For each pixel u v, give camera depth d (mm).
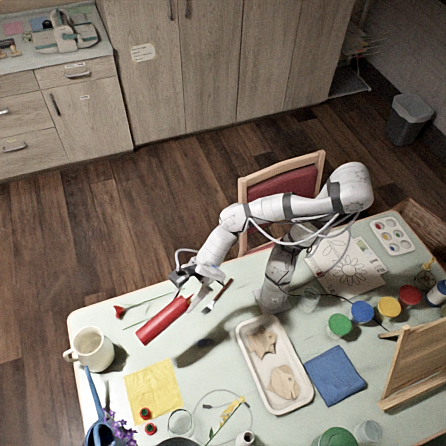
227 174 2953
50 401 1983
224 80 2826
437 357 1274
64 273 2415
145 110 2777
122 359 1391
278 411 1285
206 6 2371
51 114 2485
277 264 1248
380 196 2862
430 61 2979
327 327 1463
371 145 3186
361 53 3693
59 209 2706
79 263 2459
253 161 3043
